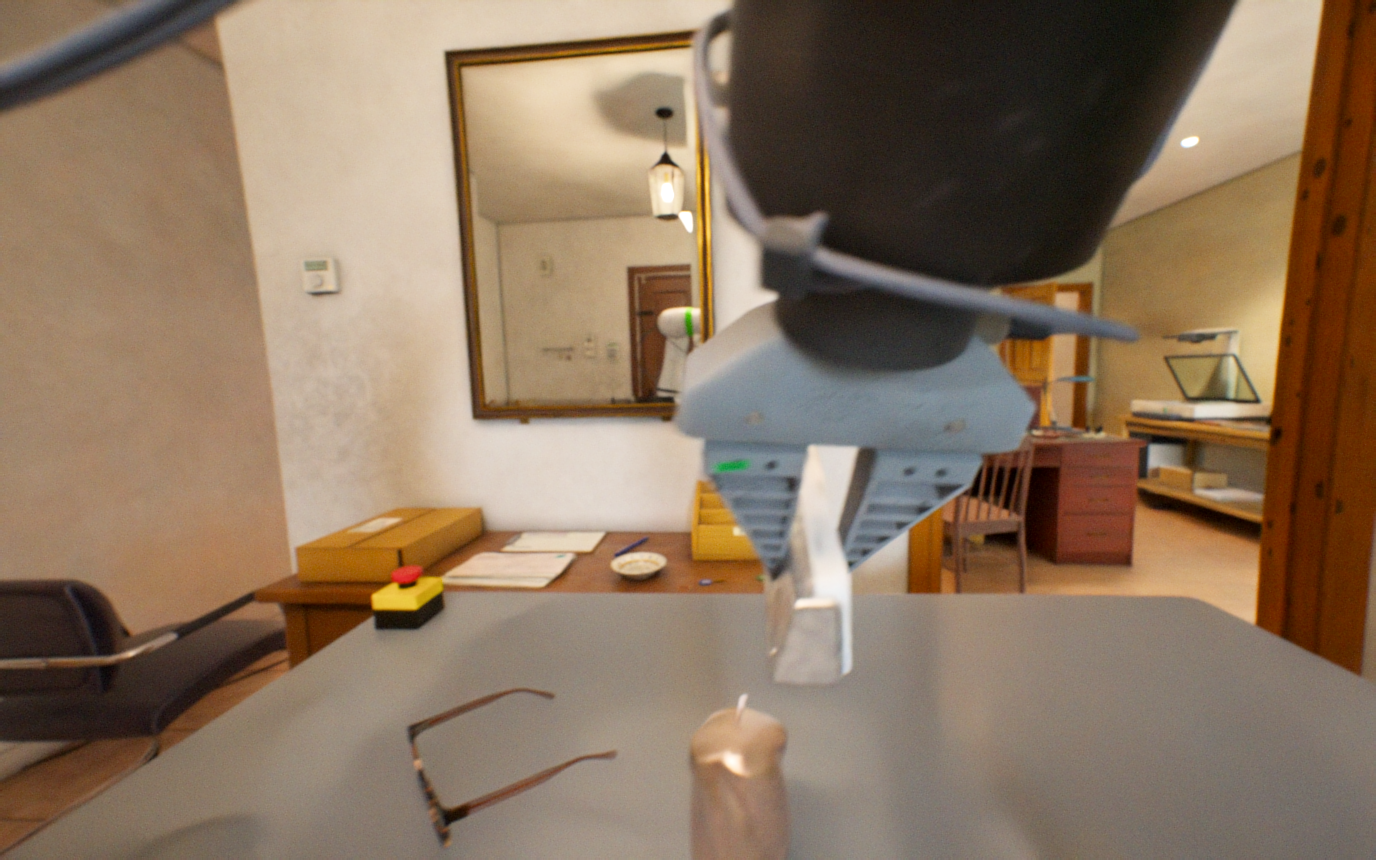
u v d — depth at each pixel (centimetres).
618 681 61.7
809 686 59.6
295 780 48.3
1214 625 71.5
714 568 104.6
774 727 34.4
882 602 80.6
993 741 50.2
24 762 171.1
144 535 201.0
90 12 192.0
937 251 10.2
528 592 88.0
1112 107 8.8
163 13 12.0
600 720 54.7
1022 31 7.9
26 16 175.9
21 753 170.4
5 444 167.6
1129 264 520.2
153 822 44.9
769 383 16.7
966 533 250.0
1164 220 477.2
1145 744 49.7
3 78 12.1
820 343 14.6
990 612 76.2
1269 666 62.2
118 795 48.0
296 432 137.5
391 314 131.5
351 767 49.4
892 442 18.2
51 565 177.1
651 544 120.5
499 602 84.3
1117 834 40.6
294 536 140.9
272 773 49.3
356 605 101.4
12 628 118.1
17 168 172.2
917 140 9.1
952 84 8.5
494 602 84.4
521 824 42.4
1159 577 286.3
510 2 120.5
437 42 123.1
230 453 231.5
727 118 12.3
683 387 17.6
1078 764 47.3
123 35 12.1
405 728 54.5
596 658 66.8
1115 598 79.8
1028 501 337.1
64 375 180.6
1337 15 112.0
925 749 49.3
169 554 208.8
